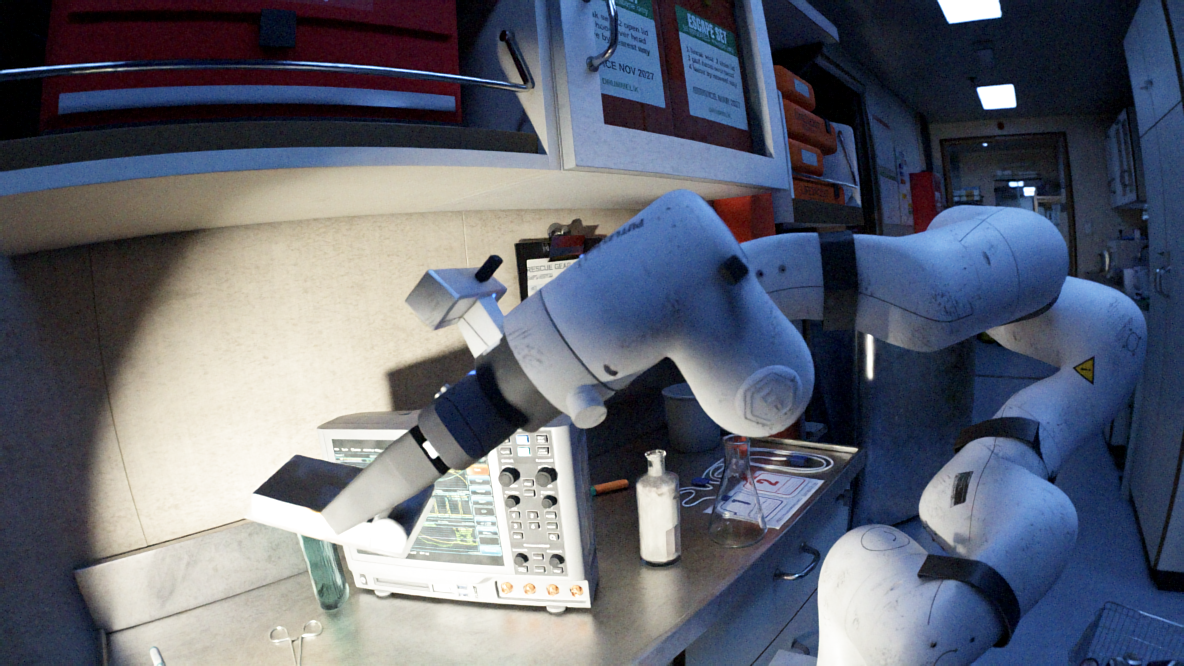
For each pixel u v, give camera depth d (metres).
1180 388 1.130
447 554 0.622
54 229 0.387
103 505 0.535
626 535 0.804
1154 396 1.438
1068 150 3.233
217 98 0.389
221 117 0.395
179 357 0.622
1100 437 2.391
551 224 1.083
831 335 2.141
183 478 0.622
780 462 1.009
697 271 0.286
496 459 0.590
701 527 0.800
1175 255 1.185
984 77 2.630
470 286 0.330
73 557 0.495
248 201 0.515
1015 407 0.394
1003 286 0.319
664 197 0.306
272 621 0.590
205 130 0.367
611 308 0.295
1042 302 0.335
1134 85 1.392
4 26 0.311
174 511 0.609
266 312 0.711
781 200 1.204
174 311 0.615
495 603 0.647
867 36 2.236
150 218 0.474
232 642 0.535
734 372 0.307
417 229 0.881
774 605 0.792
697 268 0.285
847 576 0.399
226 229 0.662
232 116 0.402
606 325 0.297
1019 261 0.318
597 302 0.297
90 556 0.513
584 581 0.609
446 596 0.648
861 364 1.982
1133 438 1.675
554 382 0.307
